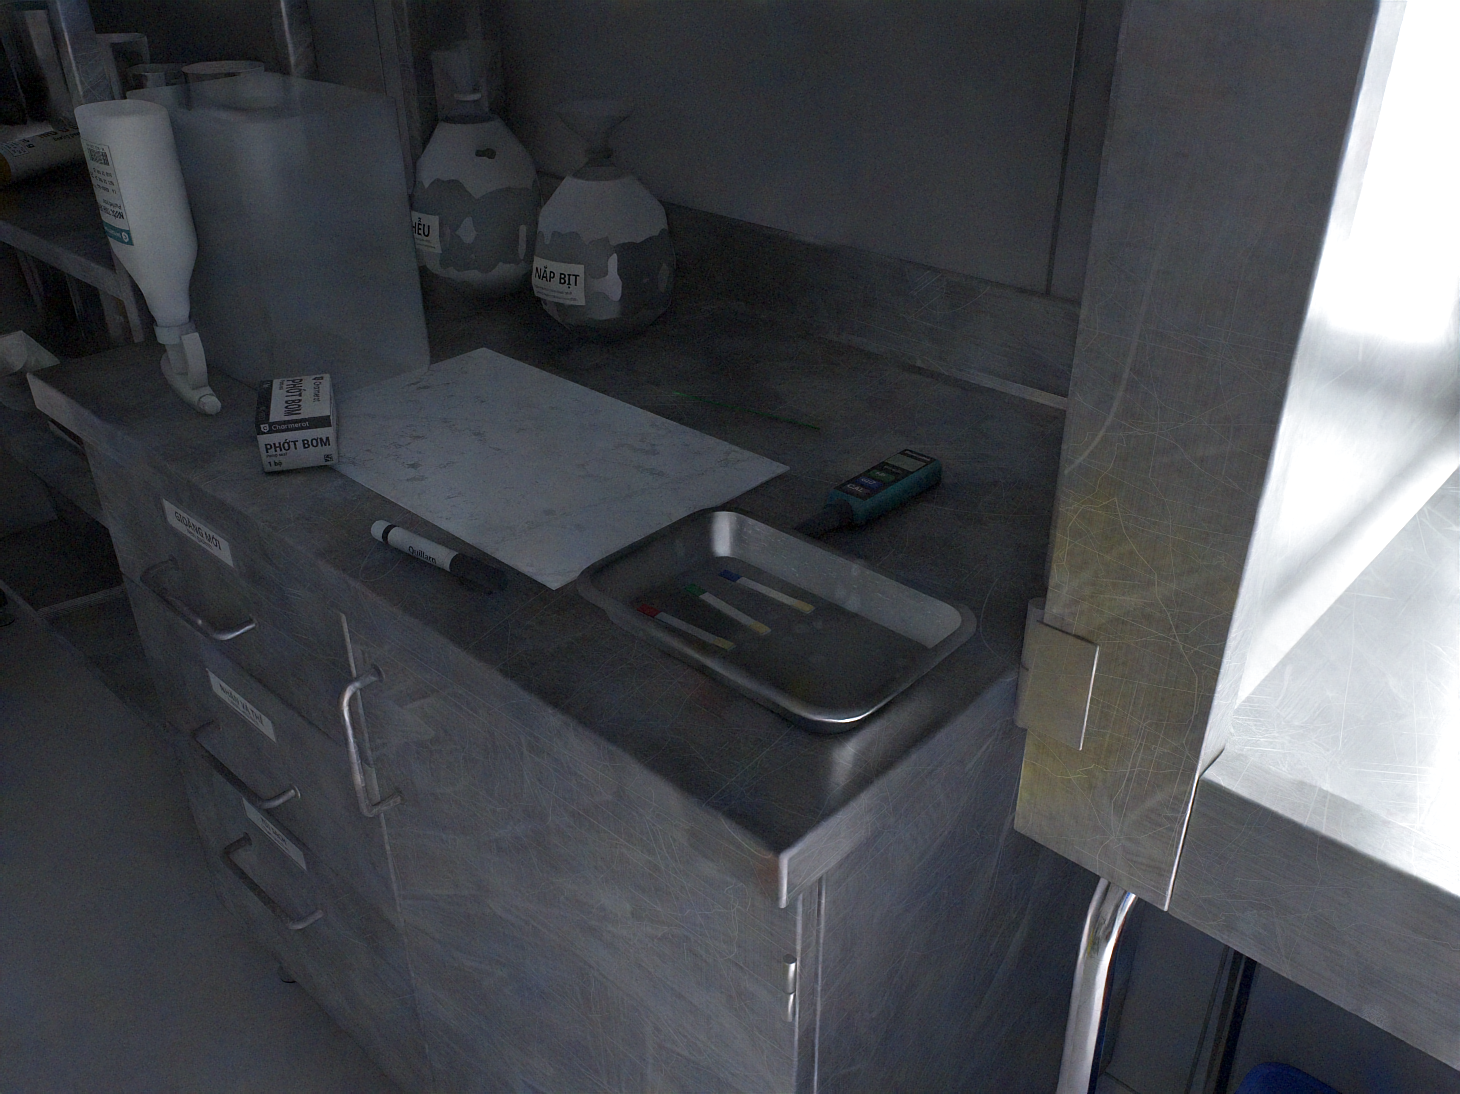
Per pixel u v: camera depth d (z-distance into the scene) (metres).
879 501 0.944
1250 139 0.432
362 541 0.930
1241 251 0.448
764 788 0.686
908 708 0.748
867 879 0.748
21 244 1.522
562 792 0.843
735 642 0.808
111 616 2.176
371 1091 1.540
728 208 1.343
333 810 1.174
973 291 1.148
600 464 1.036
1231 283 0.455
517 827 0.912
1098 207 0.735
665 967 0.835
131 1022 1.633
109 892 1.835
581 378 1.207
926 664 0.736
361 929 1.249
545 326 1.336
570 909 0.902
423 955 1.152
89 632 2.133
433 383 1.193
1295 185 0.427
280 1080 1.555
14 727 2.178
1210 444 0.485
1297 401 0.467
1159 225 0.466
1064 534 0.548
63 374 1.225
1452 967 0.496
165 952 1.735
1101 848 0.602
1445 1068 1.128
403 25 1.471
